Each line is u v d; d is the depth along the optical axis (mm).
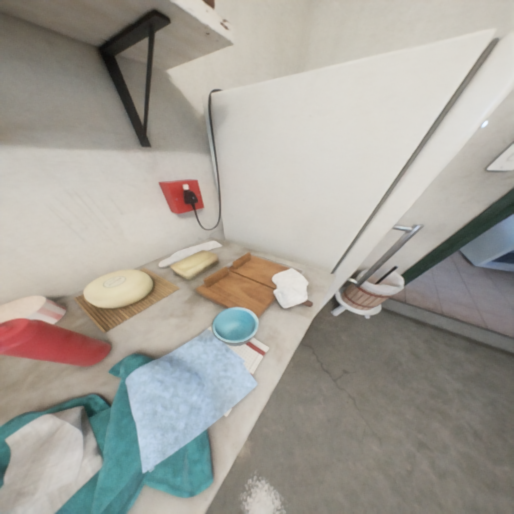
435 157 290
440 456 688
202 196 625
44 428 216
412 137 289
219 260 592
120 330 351
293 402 836
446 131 266
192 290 458
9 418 233
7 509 157
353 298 1123
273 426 761
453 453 696
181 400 220
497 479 640
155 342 329
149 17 217
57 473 180
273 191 504
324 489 618
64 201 352
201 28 240
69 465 185
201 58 410
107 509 171
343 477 641
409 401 844
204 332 338
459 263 1964
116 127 357
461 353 1054
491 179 638
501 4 437
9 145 272
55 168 320
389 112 283
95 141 343
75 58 278
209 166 583
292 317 383
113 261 493
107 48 279
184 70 396
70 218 373
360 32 572
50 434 211
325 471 653
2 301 356
